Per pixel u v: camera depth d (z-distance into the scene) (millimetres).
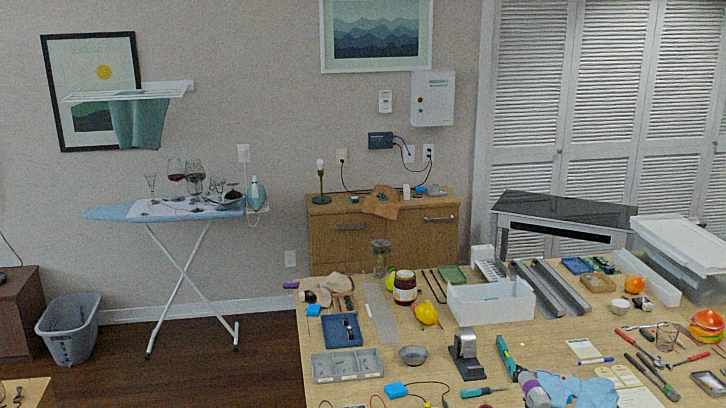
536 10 3715
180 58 3454
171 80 3488
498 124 3923
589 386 2009
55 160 3544
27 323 3506
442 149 3889
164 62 3448
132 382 3368
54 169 3561
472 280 2743
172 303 3978
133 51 3378
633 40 3869
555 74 3877
